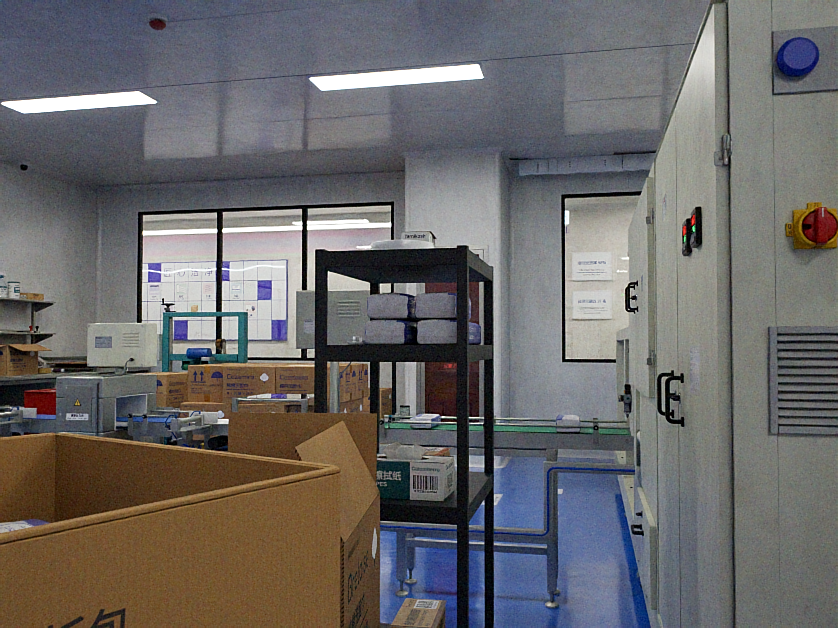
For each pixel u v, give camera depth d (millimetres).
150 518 612
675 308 1897
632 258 3325
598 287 9917
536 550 3307
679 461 1832
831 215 1209
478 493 1914
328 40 4595
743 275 1263
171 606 627
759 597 1242
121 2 4088
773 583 1238
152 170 8048
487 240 7103
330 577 789
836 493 1222
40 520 994
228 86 5419
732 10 1280
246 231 11002
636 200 9683
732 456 1275
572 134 6644
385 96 5632
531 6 4129
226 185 8601
